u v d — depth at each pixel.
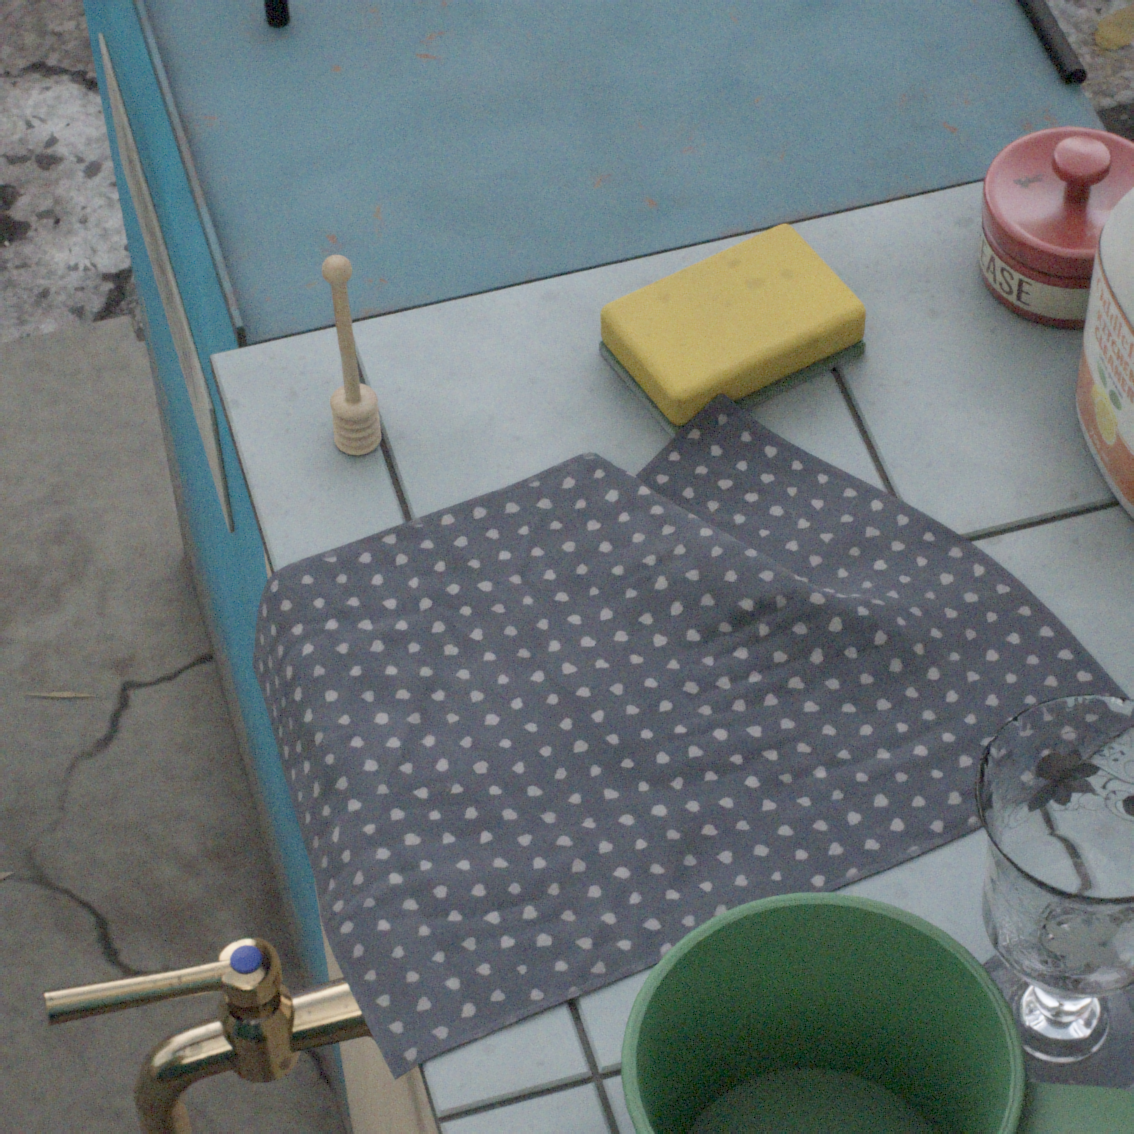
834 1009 1.145
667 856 1.232
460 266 1.455
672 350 1.360
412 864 1.230
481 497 1.348
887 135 1.505
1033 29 1.550
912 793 1.249
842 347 1.384
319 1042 1.381
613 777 1.256
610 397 1.384
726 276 1.387
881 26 1.553
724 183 1.486
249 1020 1.375
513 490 1.349
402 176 1.492
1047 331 1.405
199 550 2.127
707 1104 1.158
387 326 1.412
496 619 1.306
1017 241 1.376
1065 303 1.391
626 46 1.546
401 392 1.387
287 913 2.116
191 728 2.263
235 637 1.943
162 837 2.205
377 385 1.390
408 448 1.367
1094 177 1.370
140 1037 2.105
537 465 1.360
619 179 1.489
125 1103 2.074
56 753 2.251
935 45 1.544
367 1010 1.197
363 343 1.406
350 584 1.319
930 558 1.323
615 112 1.517
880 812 1.243
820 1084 1.165
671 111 1.517
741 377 1.358
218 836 2.205
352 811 1.247
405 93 1.528
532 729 1.271
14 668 2.299
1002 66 1.533
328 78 1.535
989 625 1.300
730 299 1.378
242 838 2.203
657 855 1.232
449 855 1.233
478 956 1.204
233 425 1.378
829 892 1.109
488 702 1.280
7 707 2.278
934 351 1.398
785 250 1.396
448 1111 1.165
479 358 1.399
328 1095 2.076
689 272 1.389
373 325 1.413
